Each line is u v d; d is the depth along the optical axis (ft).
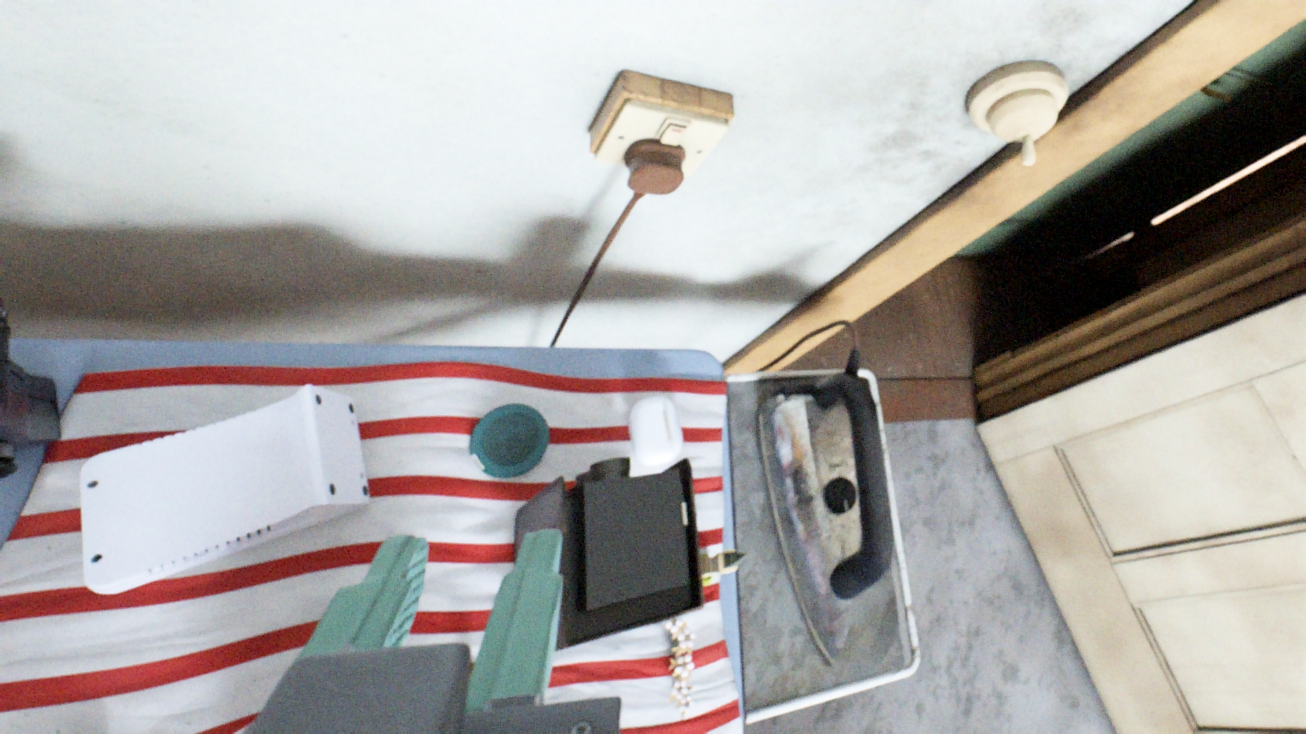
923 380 6.485
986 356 7.100
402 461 1.841
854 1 1.594
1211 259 5.137
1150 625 5.498
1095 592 5.783
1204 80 2.035
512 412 2.019
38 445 1.483
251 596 1.574
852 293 3.006
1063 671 5.822
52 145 1.535
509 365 2.096
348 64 1.487
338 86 1.536
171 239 1.908
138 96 1.460
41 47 1.317
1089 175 6.571
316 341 2.616
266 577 1.602
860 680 2.211
